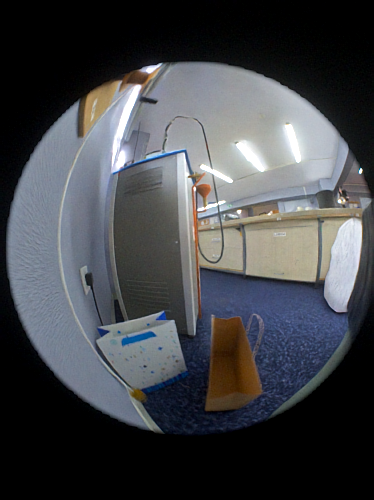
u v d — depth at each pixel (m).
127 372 0.159
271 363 0.241
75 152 0.094
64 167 0.080
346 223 0.269
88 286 0.269
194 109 0.724
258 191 3.474
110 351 0.157
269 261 1.152
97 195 0.484
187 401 0.140
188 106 0.666
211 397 0.154
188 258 0.492
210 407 0.083
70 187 0.137
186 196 0.487
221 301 0.964
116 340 0.177
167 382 0.221
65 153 0.061
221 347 0.395
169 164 0.482
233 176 2.662
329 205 0.559
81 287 0.218
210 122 0.972
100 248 0.694
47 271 0.072
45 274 0.065
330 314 0.279
